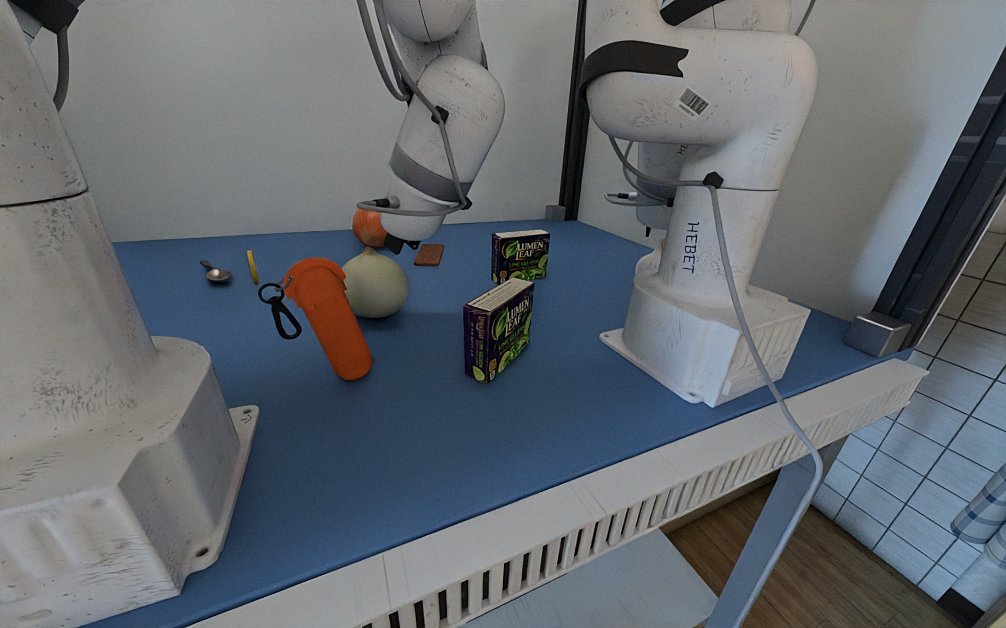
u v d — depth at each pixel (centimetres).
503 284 36.8
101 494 14.7
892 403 39.3
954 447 90.4
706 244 32.3
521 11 79.2
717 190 30.5
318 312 29.4
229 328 41.2
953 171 37.1
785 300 35.4
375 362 36.5
